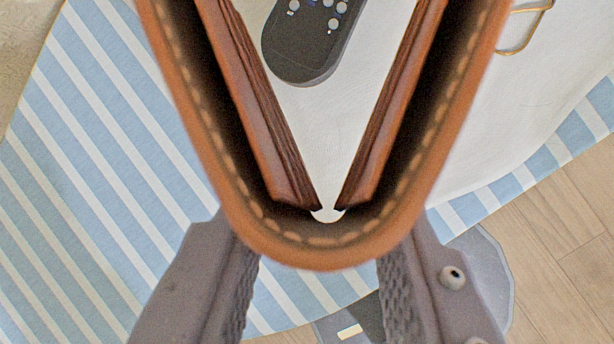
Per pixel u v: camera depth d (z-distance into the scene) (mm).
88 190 277
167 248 272
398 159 53
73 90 270
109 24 259
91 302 288
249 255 75
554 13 214
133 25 257
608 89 215
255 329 269
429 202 237
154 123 262
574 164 1017
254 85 69
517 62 220
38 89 274
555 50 216
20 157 283
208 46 69
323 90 240
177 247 271
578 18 212
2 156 286
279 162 61
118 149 269
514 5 217
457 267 71
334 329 917
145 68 259
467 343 53
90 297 288
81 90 269
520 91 222
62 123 274
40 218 287
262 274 263
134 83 261
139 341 51
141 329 52
